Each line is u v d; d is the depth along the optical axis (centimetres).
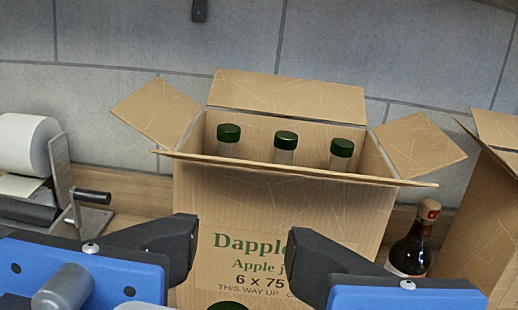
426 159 41.3
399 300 8.0
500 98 66.8
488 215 51.4
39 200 65.0
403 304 8.0
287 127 55.0
